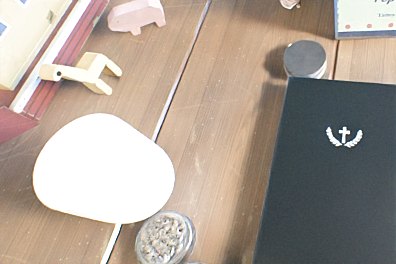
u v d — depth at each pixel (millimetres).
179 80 432
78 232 345
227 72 427
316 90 371
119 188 257
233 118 394
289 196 318
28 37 408
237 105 402
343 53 425
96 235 342
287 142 345
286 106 365
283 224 306
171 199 354
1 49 379
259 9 474
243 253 323
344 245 294
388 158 328
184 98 413
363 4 378
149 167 287
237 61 434
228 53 441
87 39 474
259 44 444
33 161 389
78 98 426
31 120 402
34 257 337
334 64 433
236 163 367
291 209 312
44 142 400
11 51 390
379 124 345
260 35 451
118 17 437
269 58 432
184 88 420
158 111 407
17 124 396
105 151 266
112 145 268
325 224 303
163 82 427
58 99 428
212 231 335
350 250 291
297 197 317
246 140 379
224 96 410
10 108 380
